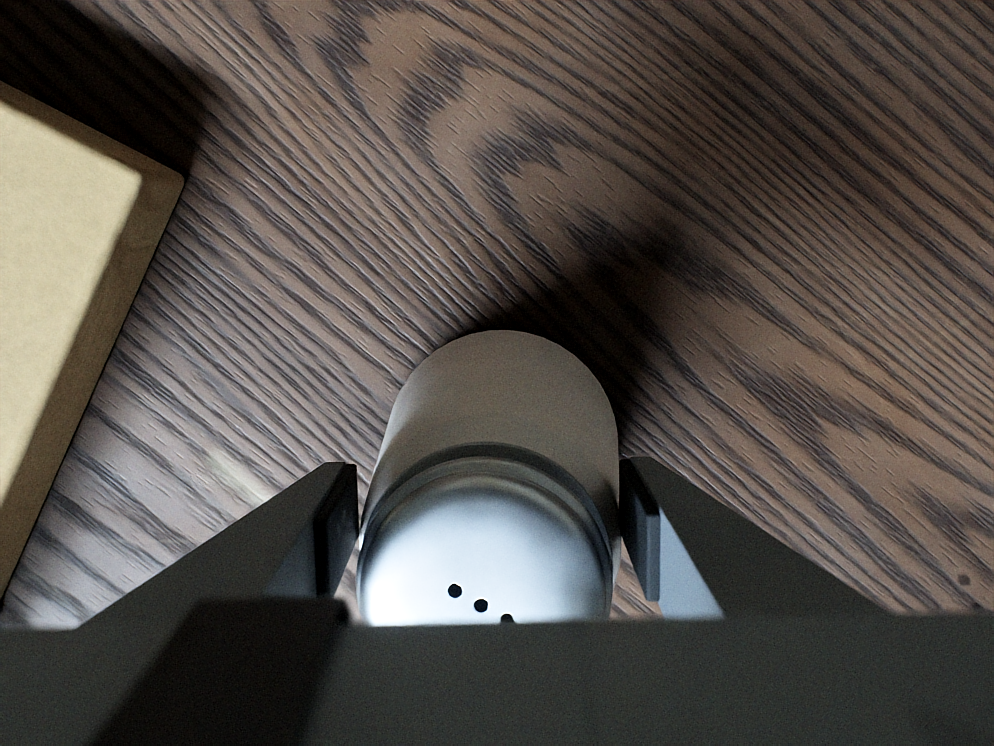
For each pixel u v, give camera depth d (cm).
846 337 24.7
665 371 25.0
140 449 25.8
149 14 24.3
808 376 24.8
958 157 24.0
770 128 24.0
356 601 26.1
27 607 26.5
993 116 23.8
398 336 25.1
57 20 24.4
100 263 22.2
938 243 24.3
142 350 25.4
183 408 25.6
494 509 14.4
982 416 24.8
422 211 24.7
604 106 24.1
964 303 24.4
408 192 24.6
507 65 24.1
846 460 25.1
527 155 24.4
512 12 23.9
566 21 23.9
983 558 25.3
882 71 23.8
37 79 24.6
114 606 10.9
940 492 25.1
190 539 26.1
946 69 23.7
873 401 24.8
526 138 24.3
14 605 26.6
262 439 25.6
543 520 14.4
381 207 24.7
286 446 25.6
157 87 24.5
